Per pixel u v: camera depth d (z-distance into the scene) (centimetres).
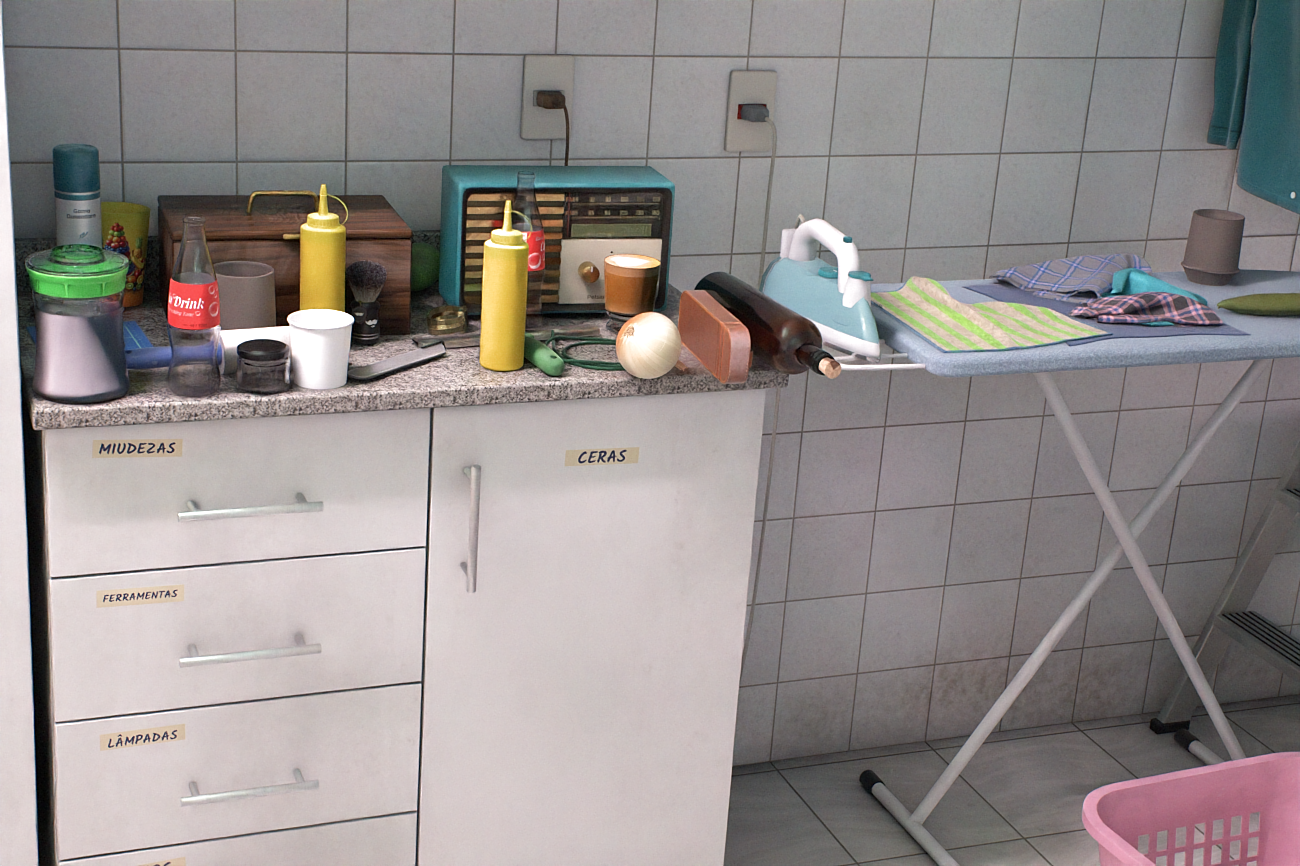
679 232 297.3
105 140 262.8
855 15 295.7
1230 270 309.0
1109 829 272.0
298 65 268.5
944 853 307.9
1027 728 355.1
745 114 292.2
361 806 255.3
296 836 253.3
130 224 256.0
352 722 250.6
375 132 275.4
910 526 330.9
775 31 291.9
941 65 303.7
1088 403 335.6
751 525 262.3
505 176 263.7
